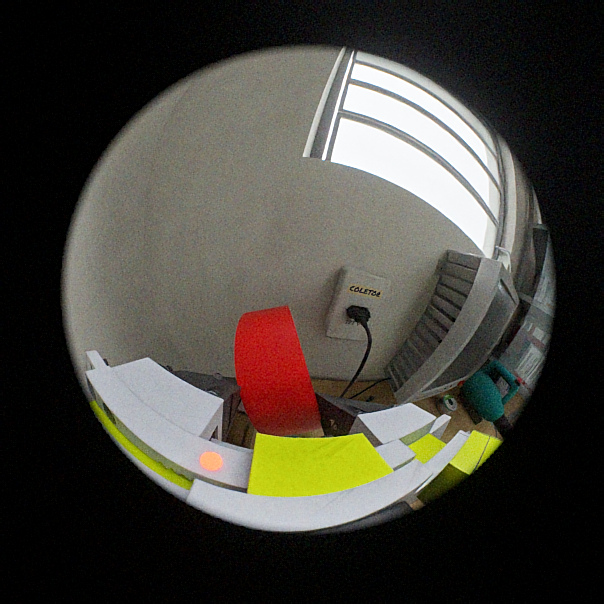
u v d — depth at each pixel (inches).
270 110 3.39
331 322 7.51
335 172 5.44
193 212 6.34
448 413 5.29
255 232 6.98
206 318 9.81
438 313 6.82
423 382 6.03
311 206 6.32
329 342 9.84
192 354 12.89
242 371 2.59
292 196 6.13
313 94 2.66
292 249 7.30
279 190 6.00
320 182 5.75
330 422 2.09
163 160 3.88
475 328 3.76
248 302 8.81
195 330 10.69
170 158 4.01
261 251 7.41
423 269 7.17
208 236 7.06
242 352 2.92
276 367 2.78
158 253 7.53
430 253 6.68
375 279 6.38
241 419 18.93
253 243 7.24
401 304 8.29
